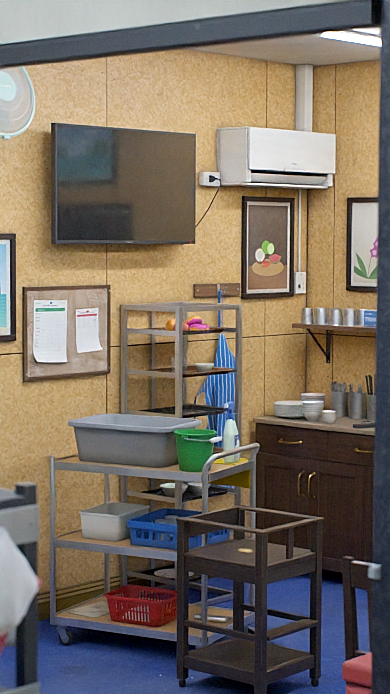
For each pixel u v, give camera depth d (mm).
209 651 6181
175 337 7227
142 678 6255
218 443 7959
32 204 7023
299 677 6280
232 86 8018
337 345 8457
